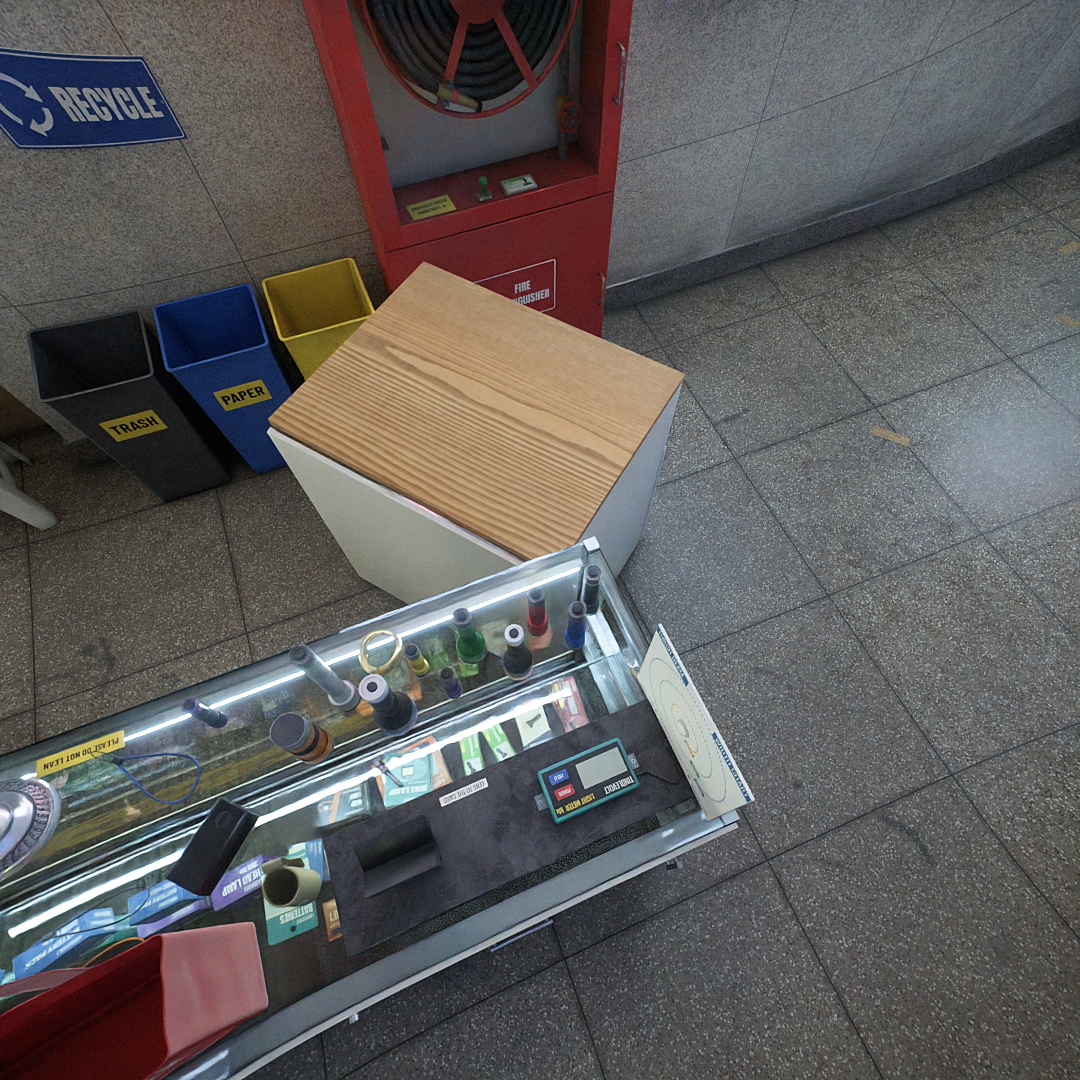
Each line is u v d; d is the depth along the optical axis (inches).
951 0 88.99
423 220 70.33
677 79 79.88
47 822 35.92
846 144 98.49
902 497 89.60
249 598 83.43
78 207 68.07
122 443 78.73
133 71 61.67
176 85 63.10
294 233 77.06
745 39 79.73
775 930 66.14
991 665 78.62
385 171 64.51
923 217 115.86
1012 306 105.63
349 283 83.33
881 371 100.06
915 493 89.88
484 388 59.07
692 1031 62.52
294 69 64.78
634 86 78.41
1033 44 100.52
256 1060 31.86
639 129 83.02
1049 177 118.34
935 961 65.21
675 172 90.29
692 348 102.79
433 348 61.34
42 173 65.50
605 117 68.67
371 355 60.96
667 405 59.19
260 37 62.41
